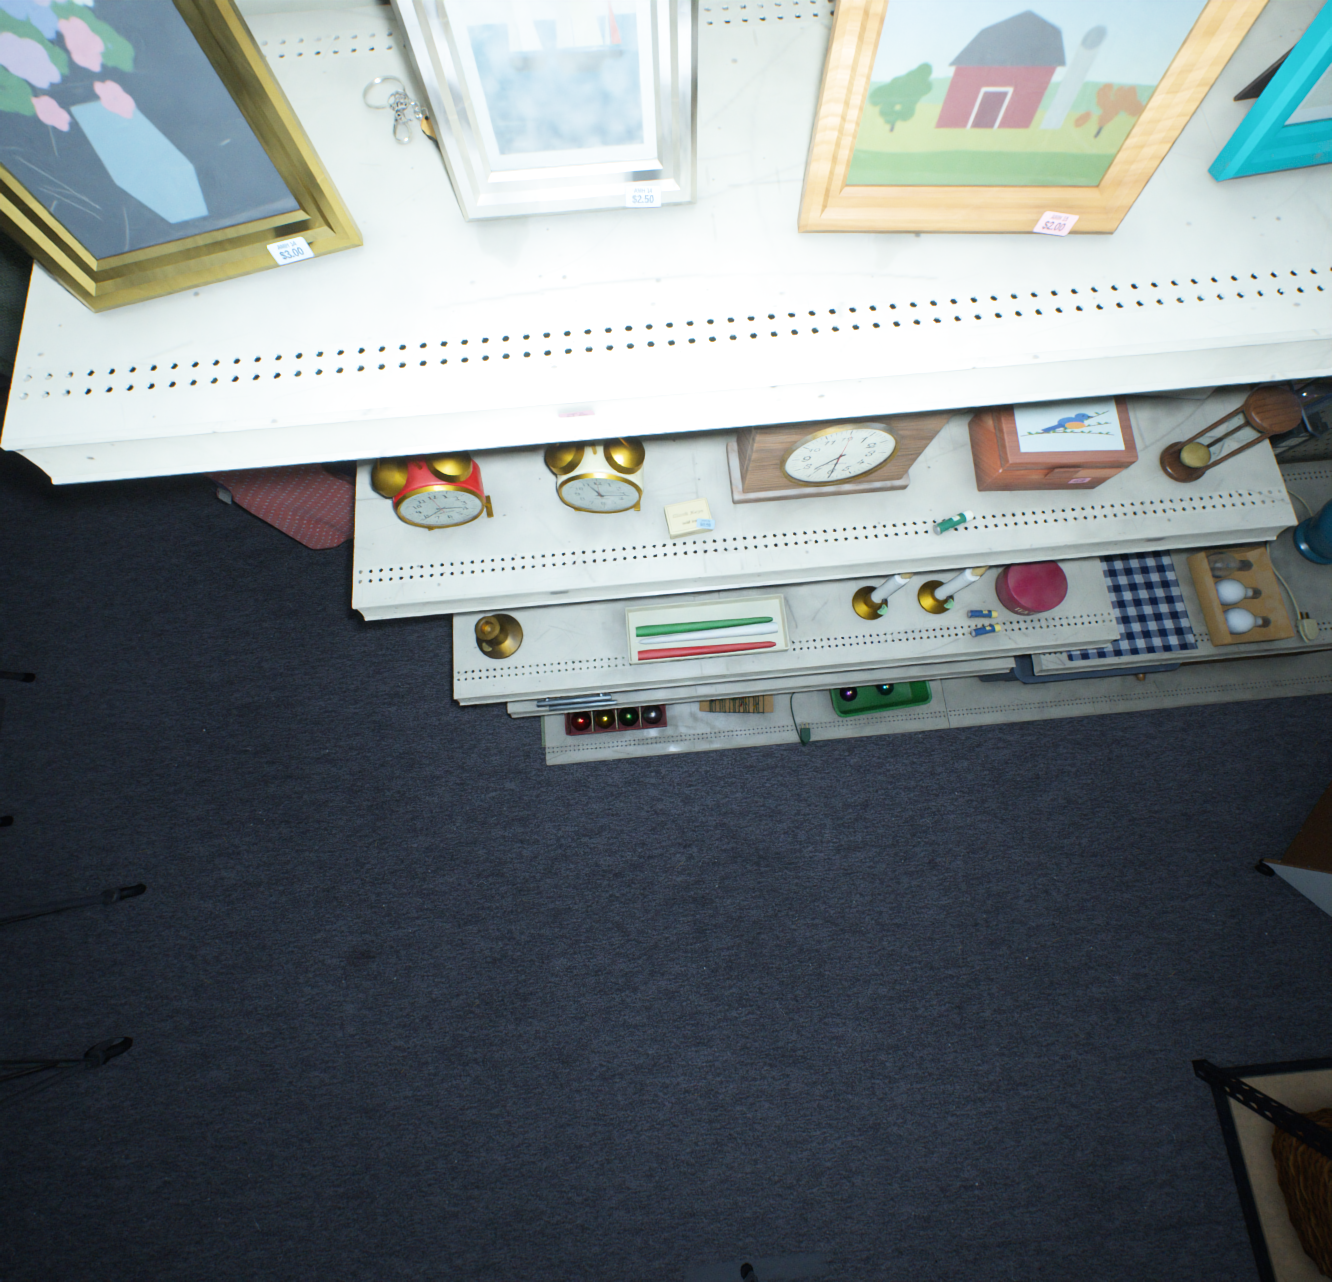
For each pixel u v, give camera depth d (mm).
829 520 737
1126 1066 1673
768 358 354
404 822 1836
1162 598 1312
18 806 1856
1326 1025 1692
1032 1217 1594
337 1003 1724
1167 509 737
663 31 301
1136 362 367
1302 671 1755
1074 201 354
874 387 367
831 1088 1666
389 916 1776
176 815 1846
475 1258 1583
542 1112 1658
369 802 1850
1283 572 1324
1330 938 1743
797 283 366
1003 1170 1619
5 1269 1586
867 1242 1585
